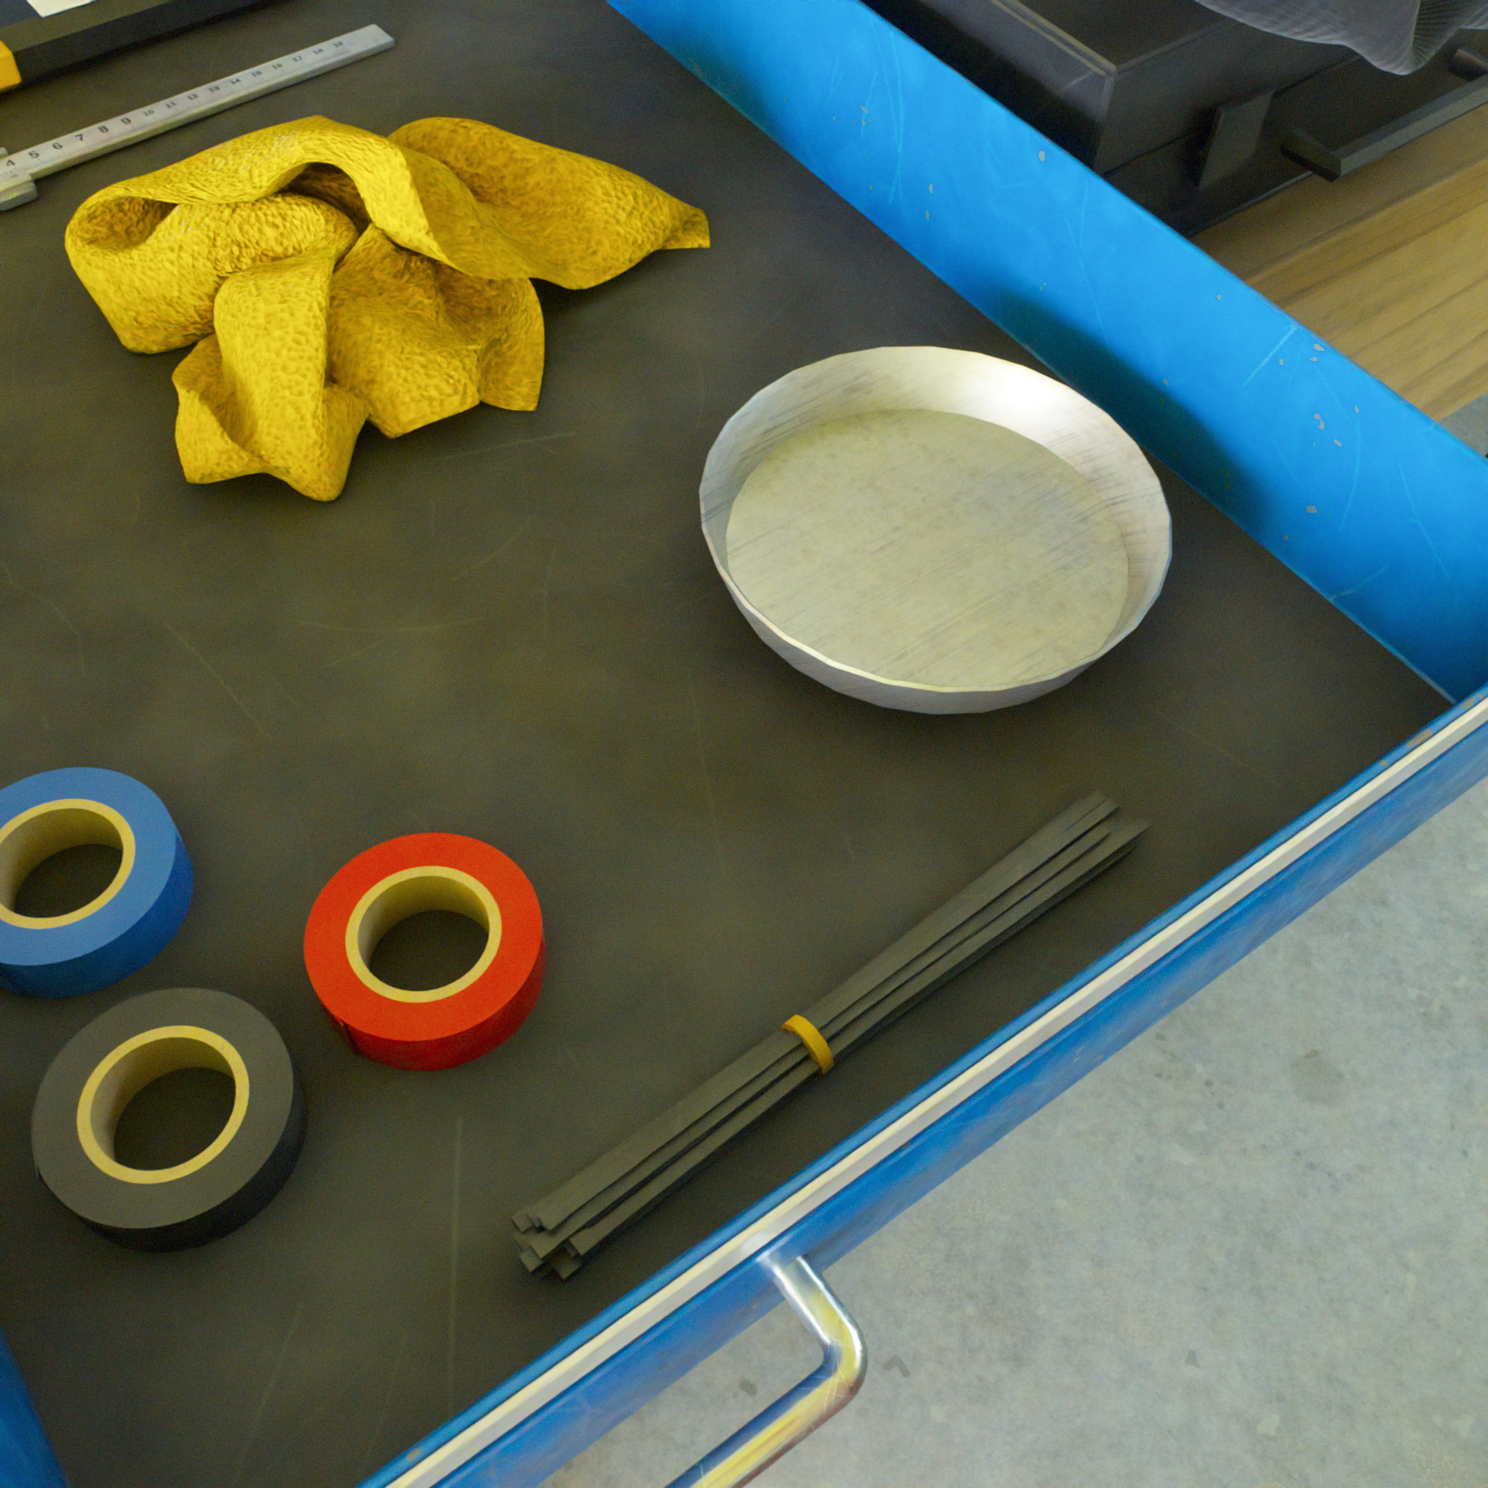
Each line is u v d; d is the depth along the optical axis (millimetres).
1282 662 494
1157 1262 1167
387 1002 392
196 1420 351
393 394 518
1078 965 427
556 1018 412
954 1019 416
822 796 457
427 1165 387
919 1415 1097
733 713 473
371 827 444
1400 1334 1143
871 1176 330
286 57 662
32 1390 353
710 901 435
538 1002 415
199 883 431
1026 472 522
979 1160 1208
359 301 536
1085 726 476
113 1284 368
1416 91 664
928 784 461
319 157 525
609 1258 376
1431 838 1400
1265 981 1309
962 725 474
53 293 573
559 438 540
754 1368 1111
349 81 660
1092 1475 1079
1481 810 1420
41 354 554
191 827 442
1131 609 478
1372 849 440
